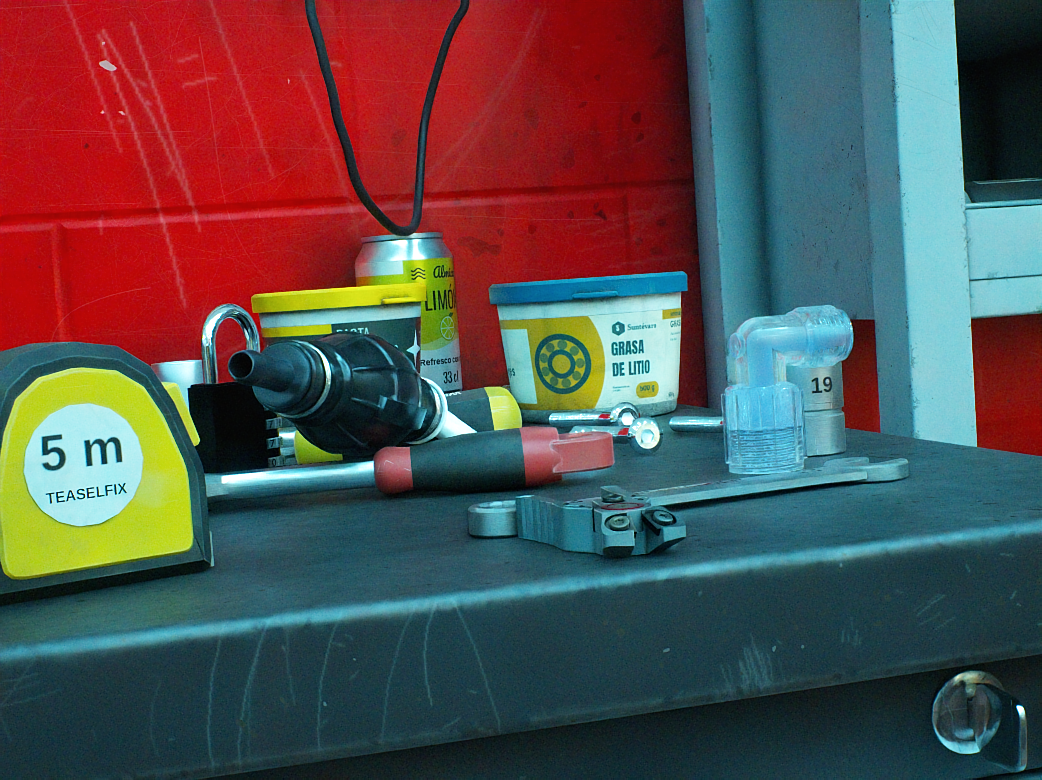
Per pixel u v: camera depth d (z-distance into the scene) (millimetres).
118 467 444
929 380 889
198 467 462
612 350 851
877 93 895
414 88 1108
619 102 1149
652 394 865
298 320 917
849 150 1007
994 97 1215
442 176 1116
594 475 629
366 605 403
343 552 483
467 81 1118
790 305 1109
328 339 592
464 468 591
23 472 429
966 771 490
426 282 1032
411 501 589
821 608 436
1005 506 482
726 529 476
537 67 1131
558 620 416
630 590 421
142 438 449
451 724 409
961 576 448
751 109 1132
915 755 485
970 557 448
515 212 1132
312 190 1092
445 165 1116
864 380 1212
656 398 867
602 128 1147
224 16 1071
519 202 1132
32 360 433
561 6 1134
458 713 409
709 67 1122
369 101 1100
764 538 455
